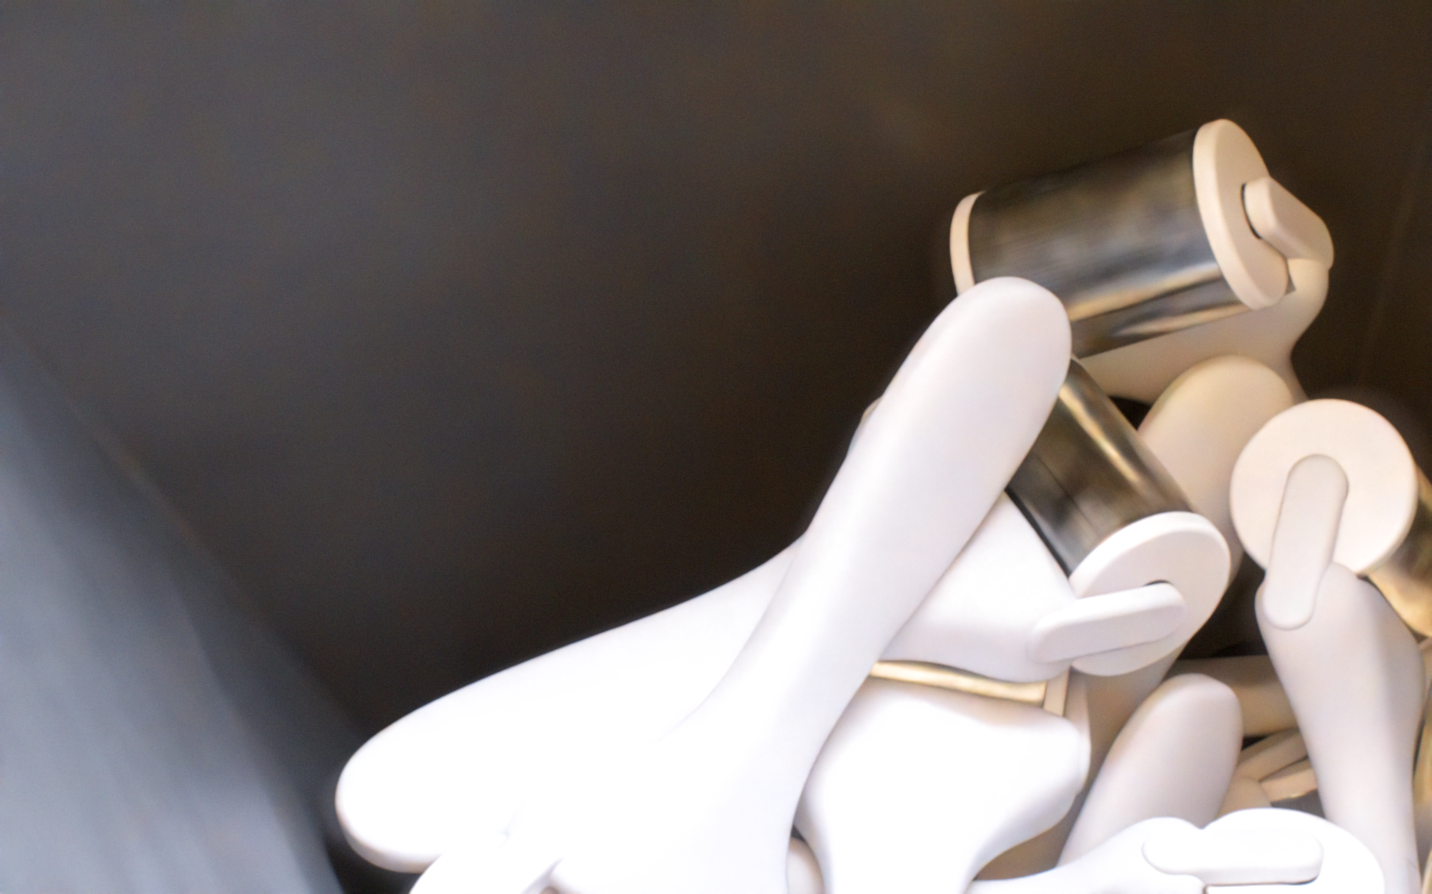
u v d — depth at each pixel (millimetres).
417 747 644
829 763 650
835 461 737
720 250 683
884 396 630
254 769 627
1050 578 643
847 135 676
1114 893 641
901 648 652
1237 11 697
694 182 667
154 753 548
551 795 618
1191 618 665
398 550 702
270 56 602
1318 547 667
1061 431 663
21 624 489
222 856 559
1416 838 693
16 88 583
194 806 558
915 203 696
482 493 701
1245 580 789
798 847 659
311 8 599
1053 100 693
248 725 643
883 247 701
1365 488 672
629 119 649
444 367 673
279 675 695
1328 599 664
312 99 614
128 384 642
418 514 697
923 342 630
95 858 452
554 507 712
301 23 600
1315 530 668
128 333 634
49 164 598
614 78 641
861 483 627
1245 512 679
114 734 522
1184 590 659
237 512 676
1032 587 643
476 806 635
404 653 722
